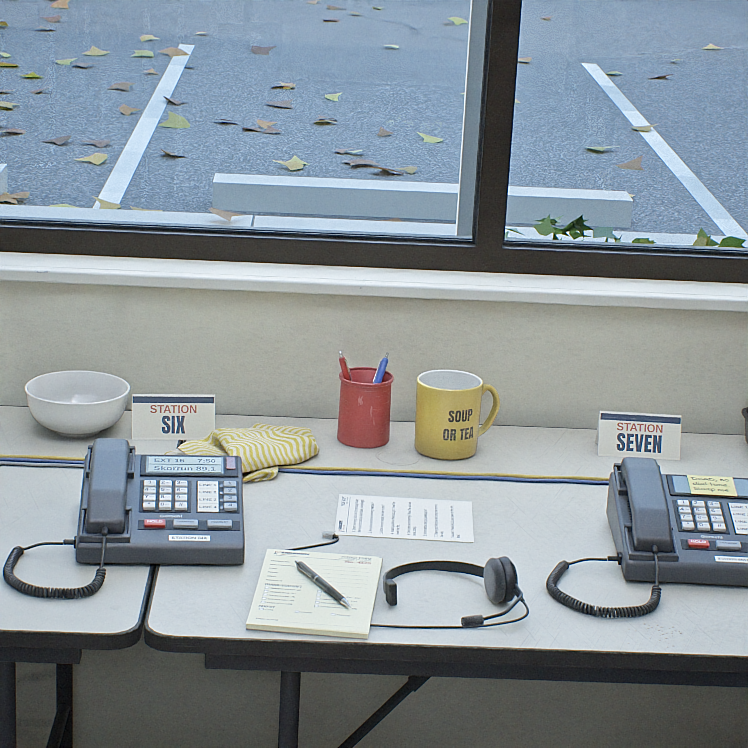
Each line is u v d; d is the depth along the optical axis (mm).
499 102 2791
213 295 2797
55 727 2751
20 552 2276
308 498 2512
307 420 2810
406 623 2160
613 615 2196
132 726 3021
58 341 2814
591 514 2508
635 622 2194
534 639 2137
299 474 2595
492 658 2114
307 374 2839
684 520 2369
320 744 3039
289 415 2859
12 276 2756
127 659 2983
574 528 2459
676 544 2326
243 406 2853
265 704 3013
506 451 2725
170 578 2246
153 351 2822
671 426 2729
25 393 2839
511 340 2829
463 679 3007
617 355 2841
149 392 2843
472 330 2823
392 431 2782
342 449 2698
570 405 2864
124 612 2151
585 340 2832
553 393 2858
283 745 2226
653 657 2118
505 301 2786
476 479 2607
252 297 2799
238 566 2289
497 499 2543
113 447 2384
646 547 2294
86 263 2804
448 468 2646
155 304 2799
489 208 2841
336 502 2503
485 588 2235
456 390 2639
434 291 2778
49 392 2752
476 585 2271
